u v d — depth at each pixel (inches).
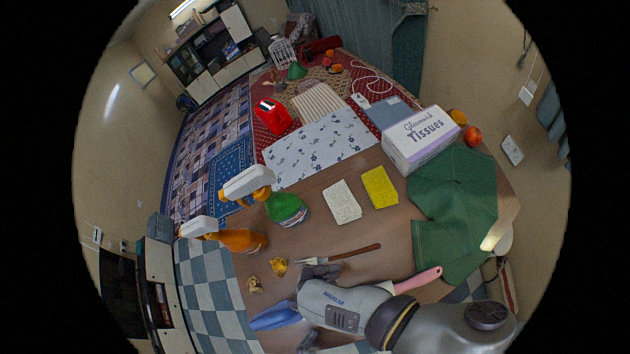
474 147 14.46
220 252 49.08
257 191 10.27
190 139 94.59
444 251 11.19
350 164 17.97
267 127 40.72
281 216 13.29
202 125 96.83
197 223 8.82
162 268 40.94
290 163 30.78
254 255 15.90
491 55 11.40
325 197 16.36
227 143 74.45
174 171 84.12
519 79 7.87
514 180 16.96
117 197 33.46
